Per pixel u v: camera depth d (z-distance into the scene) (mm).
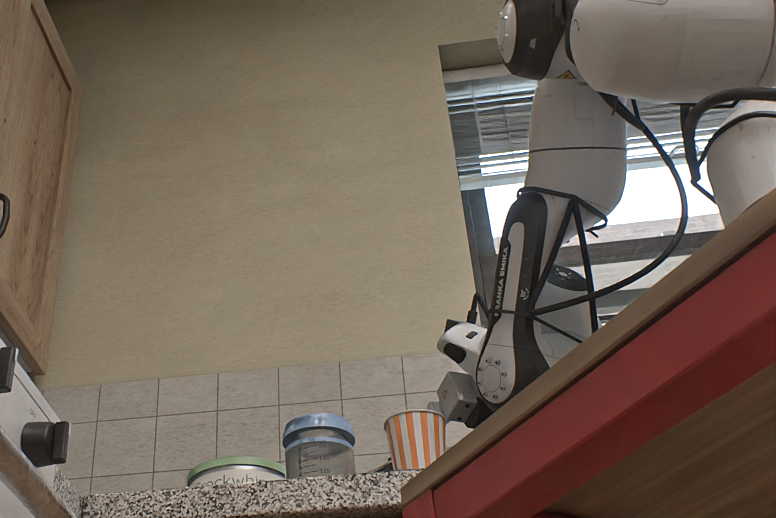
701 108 631
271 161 2147
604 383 536
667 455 638
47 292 1923
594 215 1175
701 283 488
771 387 570
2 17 1850
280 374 1842
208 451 1778
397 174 2069
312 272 1965
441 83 2192
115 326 1971
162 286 2007
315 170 2112
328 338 1874
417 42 2276
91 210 2154
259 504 1019
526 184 1207
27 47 1985
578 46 807
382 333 1861
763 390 572
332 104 2211
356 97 2211
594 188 1167
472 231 2179
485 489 616
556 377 572
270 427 1784
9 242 1788
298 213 2054
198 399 1841
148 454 1795
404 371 1803
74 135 2189
